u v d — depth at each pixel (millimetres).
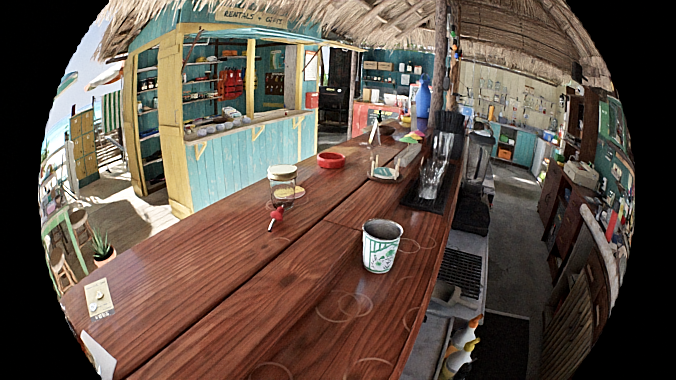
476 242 1293
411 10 2724
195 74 3797
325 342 401
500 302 1872
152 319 340
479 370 1308
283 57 4464
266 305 417
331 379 336
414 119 1482
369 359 372
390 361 368
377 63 6644
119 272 415
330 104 6919
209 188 2906
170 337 320
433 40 3837
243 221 649
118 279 397
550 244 2441
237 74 4307
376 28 3023
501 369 1270
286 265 515
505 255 2470
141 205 3008
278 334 388
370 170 985
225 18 2353
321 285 498
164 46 2021
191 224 615
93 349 208
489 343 1504
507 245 2637
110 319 301
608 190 1518
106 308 319
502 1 2640
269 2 1537
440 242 679
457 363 673
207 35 2036
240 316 388
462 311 875
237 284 455
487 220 1297
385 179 914
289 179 670
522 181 4630
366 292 513
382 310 470
